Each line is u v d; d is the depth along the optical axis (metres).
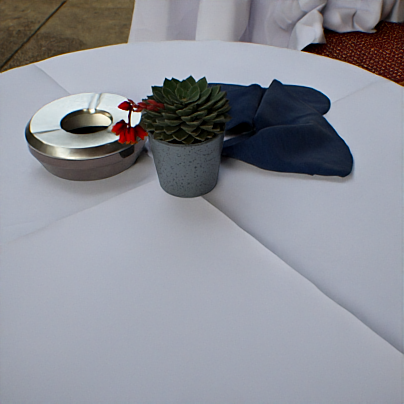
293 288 0.449
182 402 0.375
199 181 0.526
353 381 0.383
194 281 0.457
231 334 0.416
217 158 0.525
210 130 0.494
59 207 0.533
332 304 0.436
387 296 0.440
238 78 0.724
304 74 0.724
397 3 1.574
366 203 0.528
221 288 0.451
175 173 0.519
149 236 0.499
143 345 0.410
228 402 0.374
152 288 0.452
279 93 0.667
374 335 0.412
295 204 0.529
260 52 0.772
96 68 0.749
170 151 0.503
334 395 0.375
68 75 0.735
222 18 1.469
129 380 0.388
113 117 0.581
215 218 0.516
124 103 0.482
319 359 0.398
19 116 0.662
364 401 0.370
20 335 0.419
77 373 0.393
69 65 0.754
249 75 0.730
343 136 0.616
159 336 0.416
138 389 0.383
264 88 0.698
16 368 0.397
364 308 0.432
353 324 0.421
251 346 0.408
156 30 1.736
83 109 0.596
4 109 0.674
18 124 0.648
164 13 1.576
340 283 0.453
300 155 0.573
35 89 0.709
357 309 0.432
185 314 0.432
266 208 0.526
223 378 0.388
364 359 0.396
